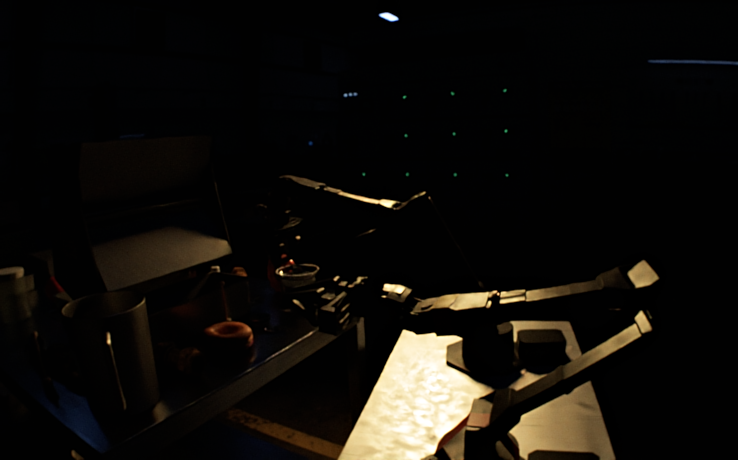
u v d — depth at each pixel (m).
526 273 3.825
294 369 2.359
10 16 9.362
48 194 11.154
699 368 1.969
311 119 21.670
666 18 4.243
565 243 4.788
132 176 0.881
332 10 20.689
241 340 0.839
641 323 0.550
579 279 3.563
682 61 4.055
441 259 4.428
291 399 2.061
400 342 1.239
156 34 13.792
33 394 0.648
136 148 0.860
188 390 0.705
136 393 0.618
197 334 0.918
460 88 5.123
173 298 0.998
